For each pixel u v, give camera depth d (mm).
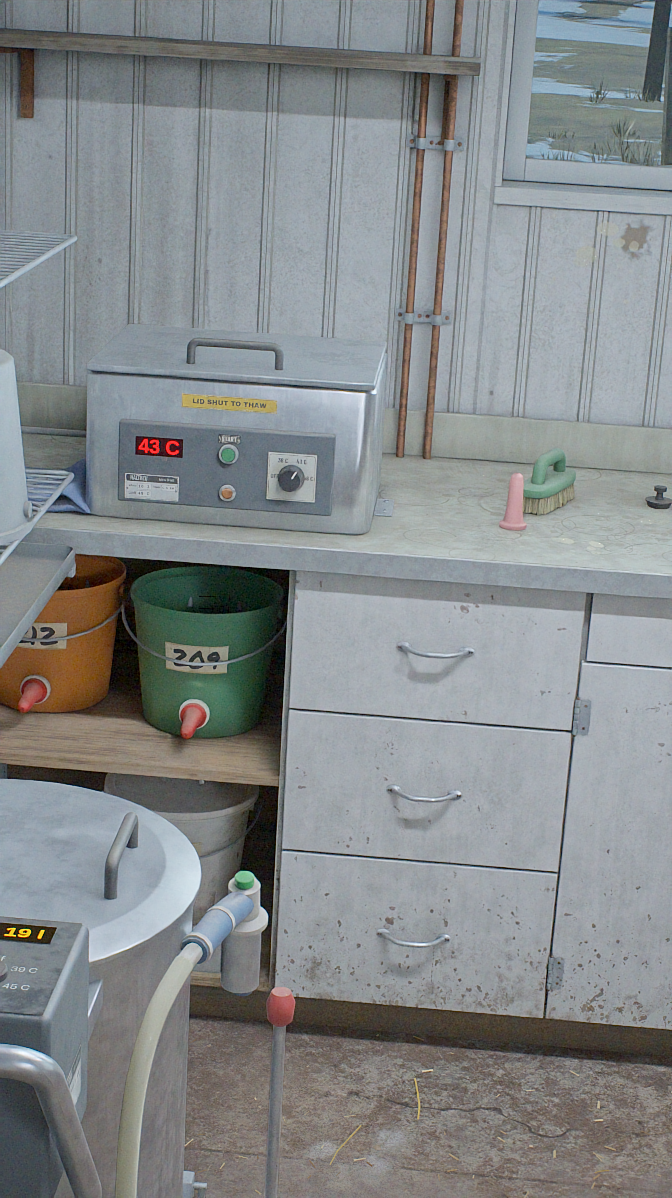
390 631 3007
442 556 2941
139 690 3453
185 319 3519
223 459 2960
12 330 3549
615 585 2928
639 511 3258
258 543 2953
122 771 3143
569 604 2972
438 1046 3280
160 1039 1965
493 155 3385
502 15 3311
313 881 3154
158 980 1936
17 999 1576
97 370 2959
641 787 3058
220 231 3464
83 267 3503
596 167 3481
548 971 3166
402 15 3323
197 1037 3263
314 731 3070
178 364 2985
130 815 2027
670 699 3008
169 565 3653
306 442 2952
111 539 2966
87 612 3270
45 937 1676
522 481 3091
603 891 3120
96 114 3415
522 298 3459
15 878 1962
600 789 3064
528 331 3474
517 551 2988
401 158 3395
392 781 3087
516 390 3510
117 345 3104
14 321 3544
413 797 3059
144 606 3196
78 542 2971
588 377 3492
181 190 3446
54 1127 1524
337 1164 2938
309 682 3044
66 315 3529
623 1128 3075
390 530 3060
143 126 3413
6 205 3473
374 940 3179
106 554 2974
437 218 3427
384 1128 3037
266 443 2957
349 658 3027
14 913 1895
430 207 3422
